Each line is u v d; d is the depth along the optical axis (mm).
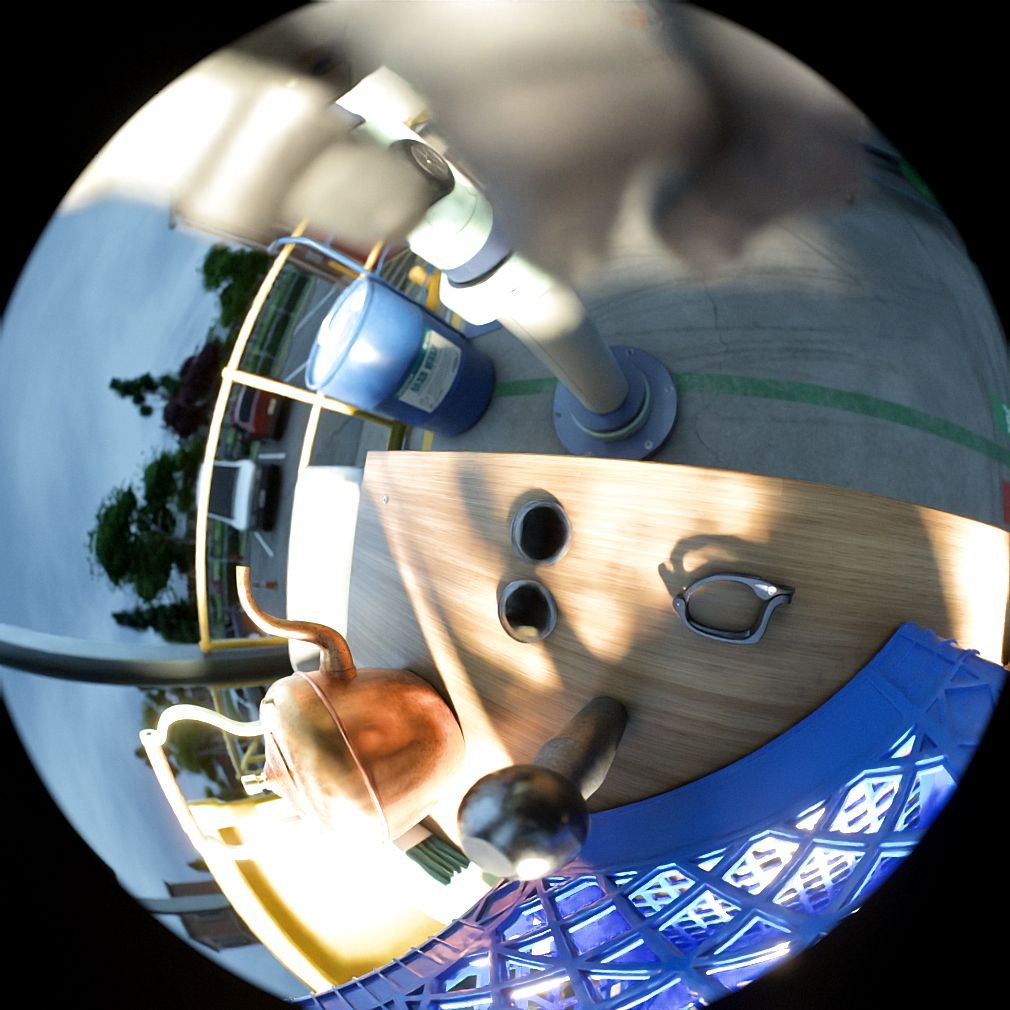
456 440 1515
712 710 138
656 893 100
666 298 944
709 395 853
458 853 228
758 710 119
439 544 289
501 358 1405
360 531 380
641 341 1007
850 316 463
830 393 573
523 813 75
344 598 1154
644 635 175
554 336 572
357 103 147
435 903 175
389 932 214
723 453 821
